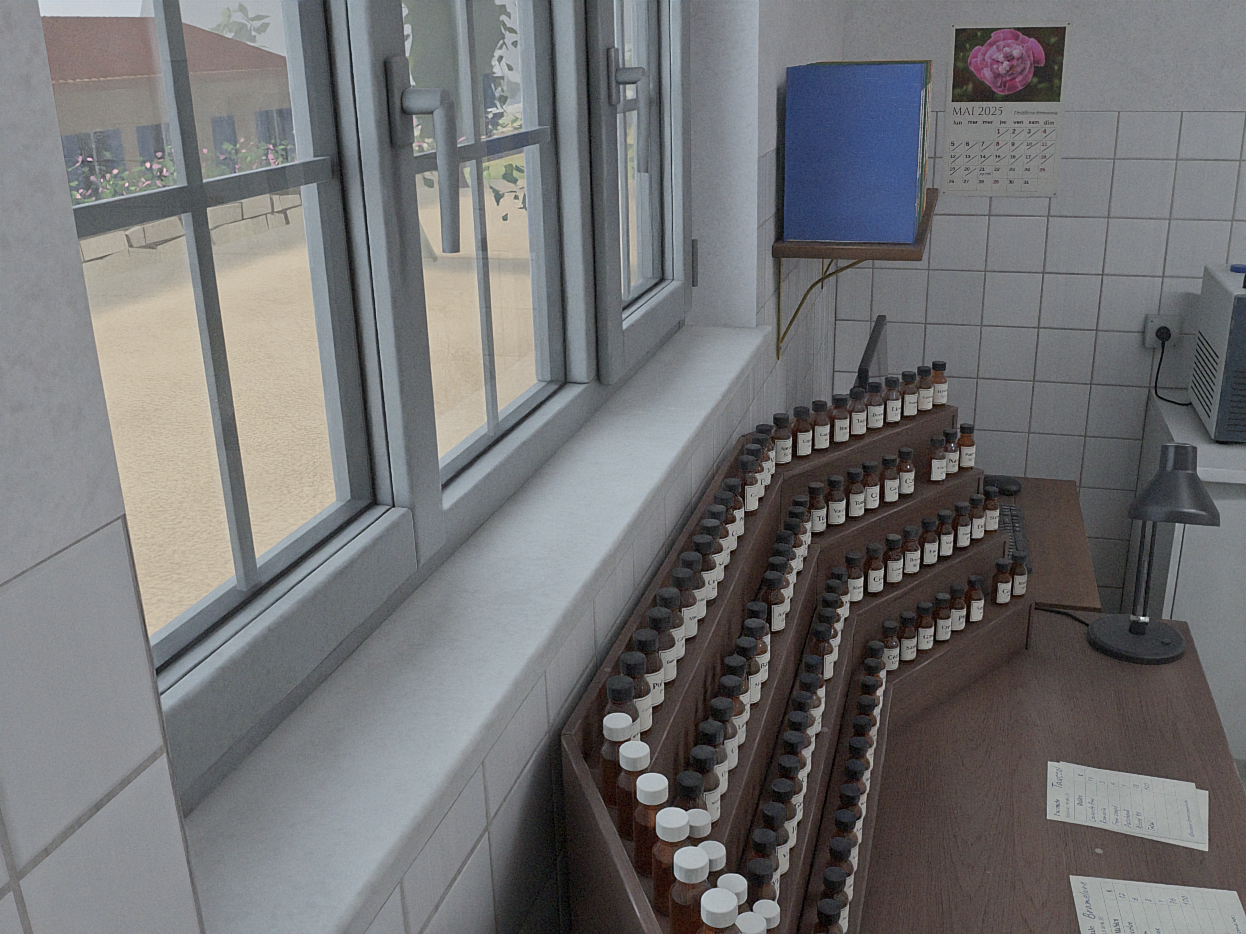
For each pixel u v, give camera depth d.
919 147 2.086
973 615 1.985
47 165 0.452
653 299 1.816
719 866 1.005
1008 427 3.277
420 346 1.016
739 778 1.248
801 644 1.705
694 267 1.999
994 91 2.999
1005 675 2.038
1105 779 1.741
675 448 1.456
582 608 1.092
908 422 2.040
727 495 1.512
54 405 0.466
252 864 0.729
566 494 1.319
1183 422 2.845
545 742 1.094
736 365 1.817
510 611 1.050
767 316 2.168
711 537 1.386
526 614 1.044
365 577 0.948
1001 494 2.838
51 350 0.462
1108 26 2.876
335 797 0.794
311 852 0.739
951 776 1.765
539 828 1.094
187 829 0.764
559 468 1.400
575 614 1.072
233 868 0.726
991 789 1.730
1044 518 2.691
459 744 0.851
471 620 1.036
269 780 0.814
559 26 1.411
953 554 2.019
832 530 1.869
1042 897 1.507
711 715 1.237
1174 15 2.827
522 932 1.067
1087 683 2.003
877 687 1.672
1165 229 2.993
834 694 1.601
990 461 3.324
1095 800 1.694
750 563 1.594
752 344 1.939
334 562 0.918
